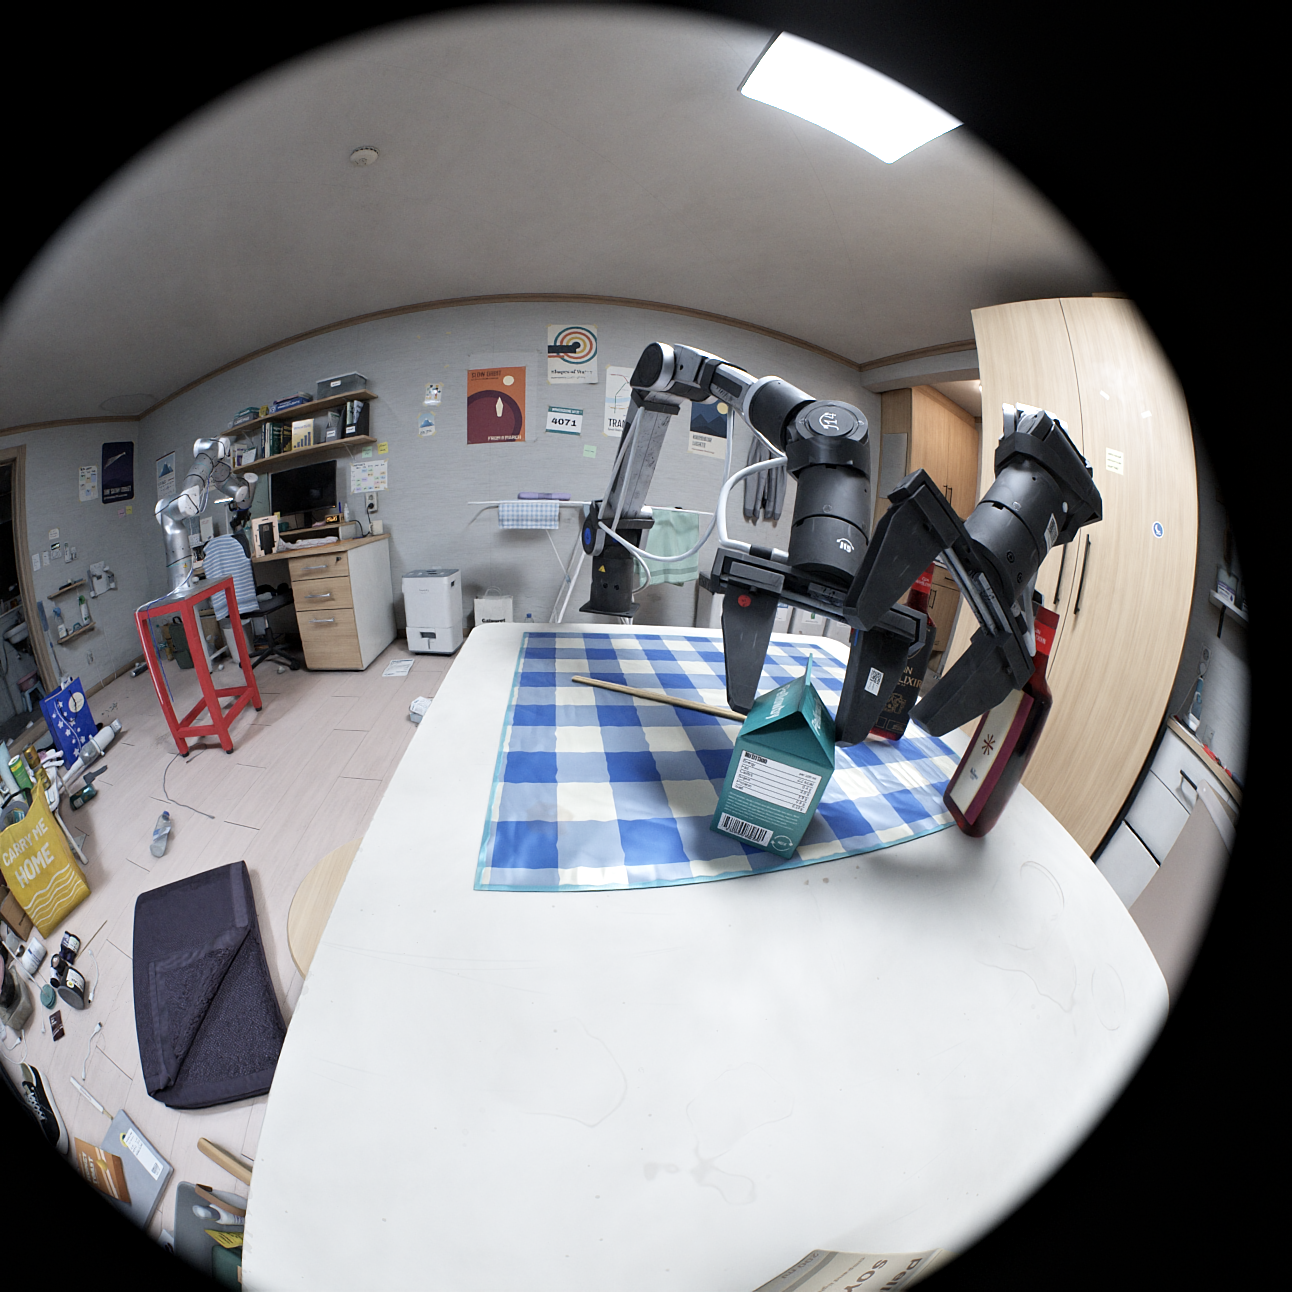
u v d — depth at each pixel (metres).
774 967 0.143
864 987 0.120
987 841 0.179
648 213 0.821
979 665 0.148
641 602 2.612
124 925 0.518
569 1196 0.058
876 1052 0.088
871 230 0.468
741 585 0.226
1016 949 0.095
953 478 1.779
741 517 2.355
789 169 0.344
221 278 0.654
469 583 2.520
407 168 0.456
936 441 1.673
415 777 0.267
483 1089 0.098
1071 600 0.515
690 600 2.611
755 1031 0.115
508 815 0.239
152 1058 0.236
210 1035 0.379
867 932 0.148
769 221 0.685
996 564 0.125
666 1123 0.084
